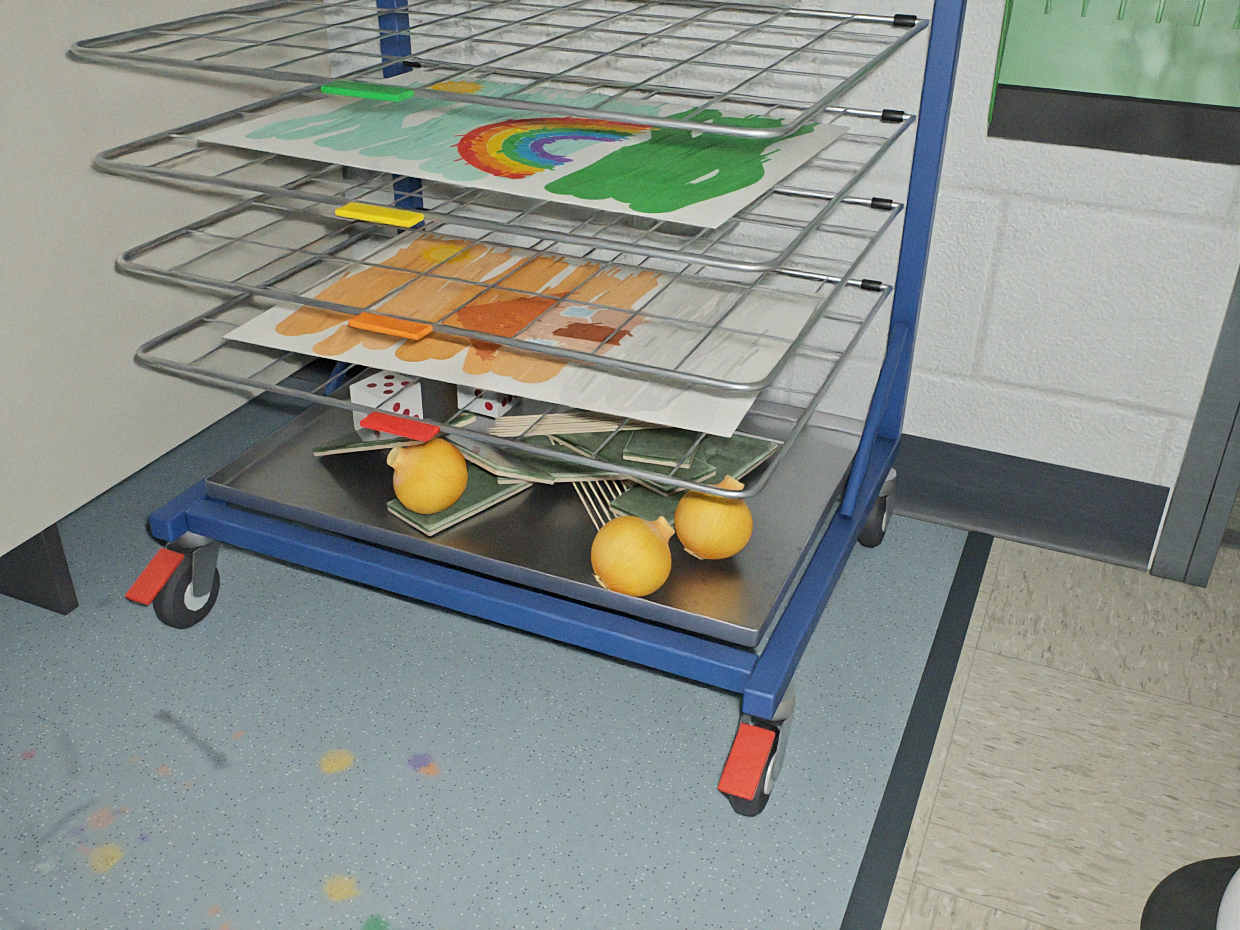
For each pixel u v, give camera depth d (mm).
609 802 949
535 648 1117
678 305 1075
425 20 1293
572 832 921
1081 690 1078
